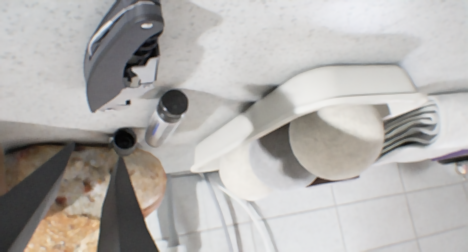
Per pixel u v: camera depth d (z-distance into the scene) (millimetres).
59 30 169
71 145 156
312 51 244
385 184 940
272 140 350
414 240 933
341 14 201
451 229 990
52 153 338
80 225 348
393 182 951
